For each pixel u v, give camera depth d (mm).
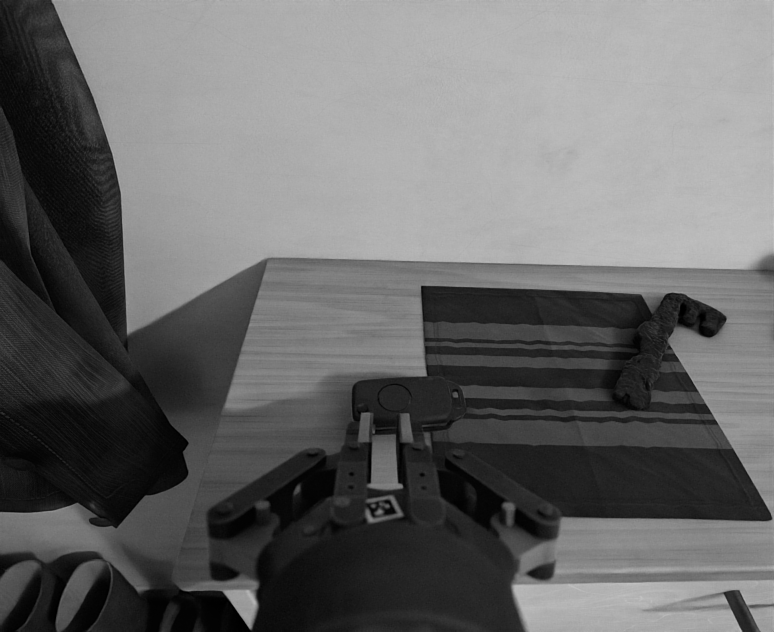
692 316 364
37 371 289
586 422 293
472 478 189
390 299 370
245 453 265
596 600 308
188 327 465
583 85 315
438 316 357
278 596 109
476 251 410
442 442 276
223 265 412
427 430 274
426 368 319
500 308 368
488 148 344
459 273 401
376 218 383
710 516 252
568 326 358
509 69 306
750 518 253
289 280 381
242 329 469
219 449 266
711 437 290
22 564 814
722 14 288
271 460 263
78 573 815
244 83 307
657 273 417
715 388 321
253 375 306
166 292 431
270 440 272
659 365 323
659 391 315
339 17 282
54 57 271
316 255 407
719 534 246
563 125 334
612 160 354
